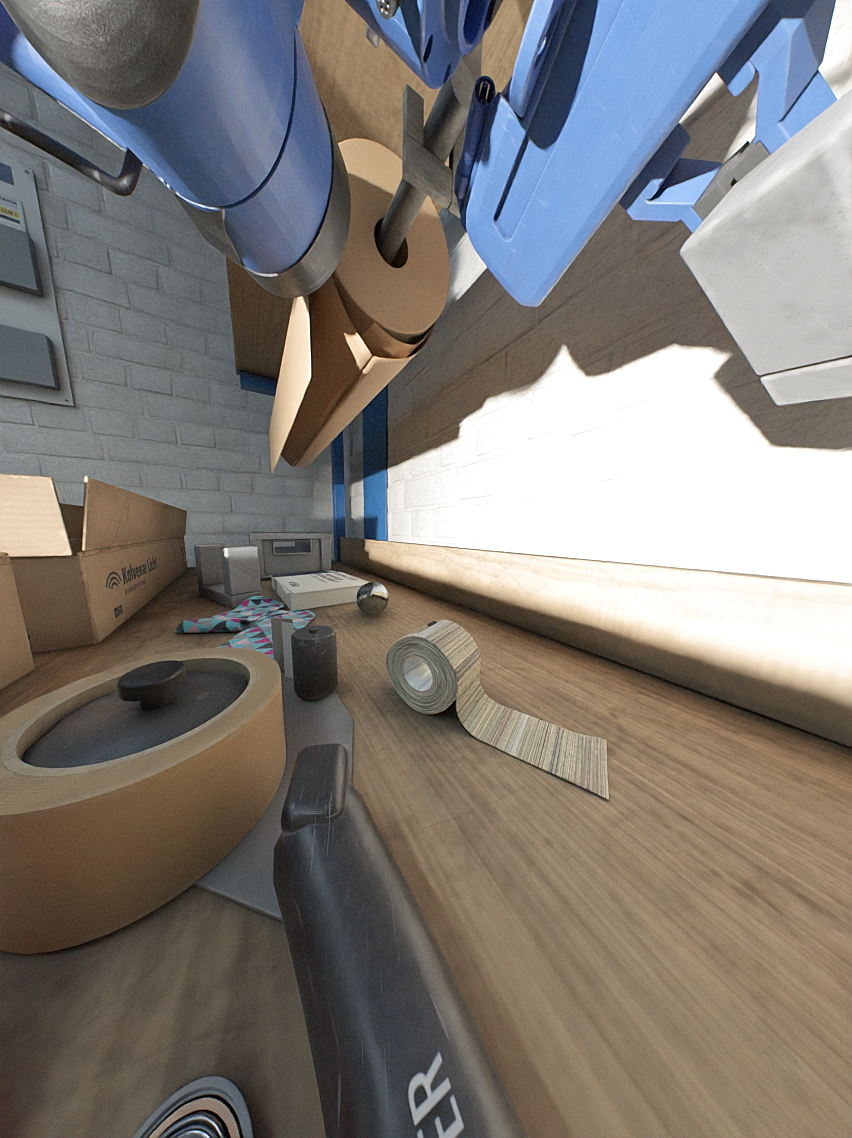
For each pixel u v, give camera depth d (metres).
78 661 0.269
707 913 0.095
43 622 0.284
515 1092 0.064
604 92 0.108
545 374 0.376
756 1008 0.076
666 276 0.265
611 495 0.318
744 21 0.084
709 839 0.118
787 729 0.184
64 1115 0.062
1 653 0.223
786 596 0.183
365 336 0.298
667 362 0.269
